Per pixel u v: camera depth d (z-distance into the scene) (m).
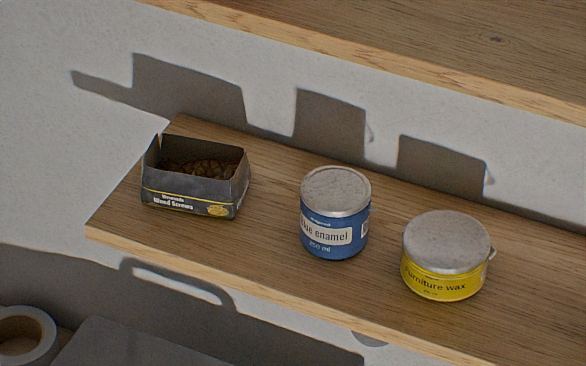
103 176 1.825
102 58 1.690
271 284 1.472
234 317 1.889
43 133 1.823
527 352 1.406
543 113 1.178
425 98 1.515
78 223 1.908
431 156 1.563
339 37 1.223
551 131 1.470
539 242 1.526
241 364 1.947
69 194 1.878
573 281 1.482
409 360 1.791
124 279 1.941
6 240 2.003
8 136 1.857
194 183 1.523
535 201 1.539
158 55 1.647
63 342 2.048
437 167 1.569
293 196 1.576
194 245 1.514
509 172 1.529
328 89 1.567
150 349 1.807
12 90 1.797
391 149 1.582
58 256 1.974
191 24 1.594
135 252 1.527
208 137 1.651
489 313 1.446
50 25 1.693
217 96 1.647
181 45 1.621
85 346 1.810
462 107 1.501
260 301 1.845
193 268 1.502
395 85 1.522
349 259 1.502
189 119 1.675
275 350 1.896
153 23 1.619
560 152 1.482
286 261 1.498
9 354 2.029
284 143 1.648
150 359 1.795
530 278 1.484
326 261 1.499
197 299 1.900
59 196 1.889
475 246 1.450
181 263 1.505
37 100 1.788
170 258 1.508
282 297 1.469
